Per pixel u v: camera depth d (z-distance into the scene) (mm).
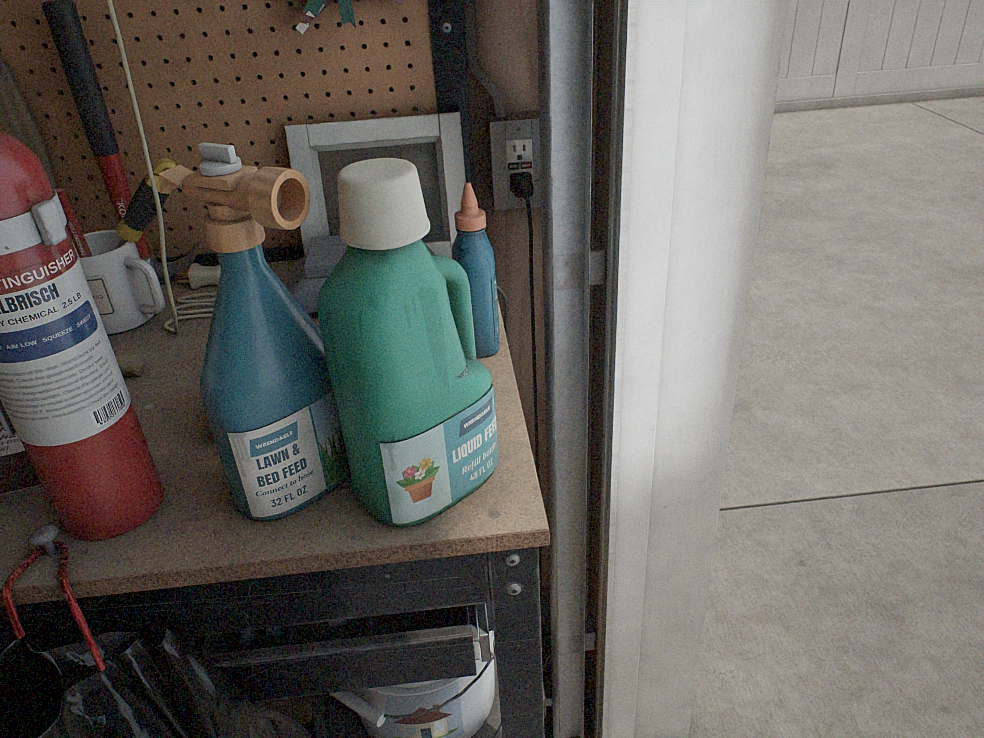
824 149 4103
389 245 483
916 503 1839
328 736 869
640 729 1339
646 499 1035
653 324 890
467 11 939
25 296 486
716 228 847
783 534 1777
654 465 1020
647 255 842
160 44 877
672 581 1144
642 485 1021
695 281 879
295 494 595
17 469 639
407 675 667
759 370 2355
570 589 1178
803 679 1460
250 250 515
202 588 588
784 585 1652
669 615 1185
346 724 889
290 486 589
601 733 1302
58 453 545
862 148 4083
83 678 585
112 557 577
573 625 1223
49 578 562
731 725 1390
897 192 3528
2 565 576
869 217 3302
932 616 1565
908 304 2649
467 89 936
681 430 993
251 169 494
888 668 1470
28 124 893
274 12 871
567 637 1237
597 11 799
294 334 551
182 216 984
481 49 970
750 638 1544
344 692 798
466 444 582
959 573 1654
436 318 517
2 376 512
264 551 573
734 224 846
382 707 804
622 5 716
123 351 840
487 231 1100
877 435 2061
